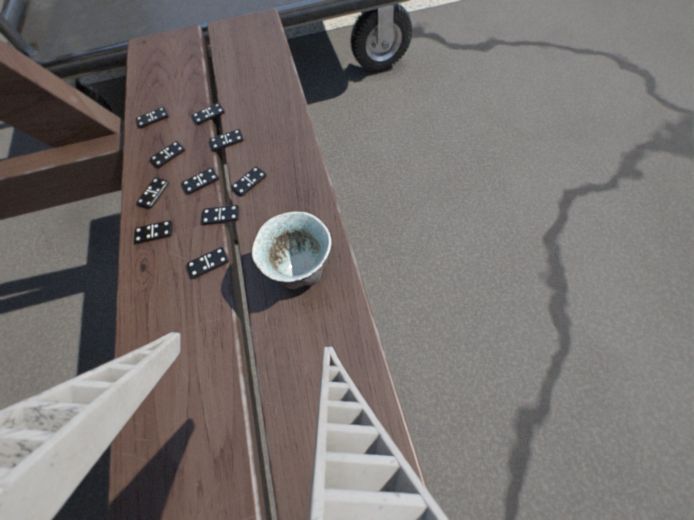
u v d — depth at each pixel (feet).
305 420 0.985
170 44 1.849
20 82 1.424
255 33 1.848
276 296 1.161
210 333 1.117
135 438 0.990
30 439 0.294
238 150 1.472
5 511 0.250
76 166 1.690
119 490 0.935
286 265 1.168
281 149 1.460
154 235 1.284
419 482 0.296
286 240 1.146
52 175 1.698
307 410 0.996
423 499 0.281
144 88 1.696
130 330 1.138
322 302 1.142
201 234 1.291
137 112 1.620
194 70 1.736
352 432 0.351
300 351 1.074
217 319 1.137
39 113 1.551
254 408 1.077
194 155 1.474
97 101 3.226
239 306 1.214
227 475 0.935
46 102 1.518
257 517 0.891
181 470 0.947
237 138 1.484
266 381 1.039
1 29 2.498
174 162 1.463
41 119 1.576
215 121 1.645
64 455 0.305
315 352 1.069
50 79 1.508
